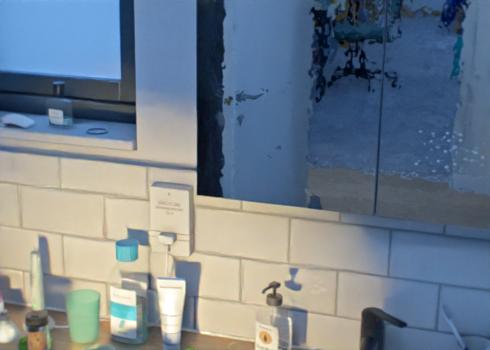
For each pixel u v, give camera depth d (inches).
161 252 81.58
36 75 87.59
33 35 87.40
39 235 86.11
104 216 83.66
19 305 88.55
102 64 86.24
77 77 86.58
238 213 79.81
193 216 80.88
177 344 80.14
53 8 86.05
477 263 75.09
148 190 81.68
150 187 80.11
